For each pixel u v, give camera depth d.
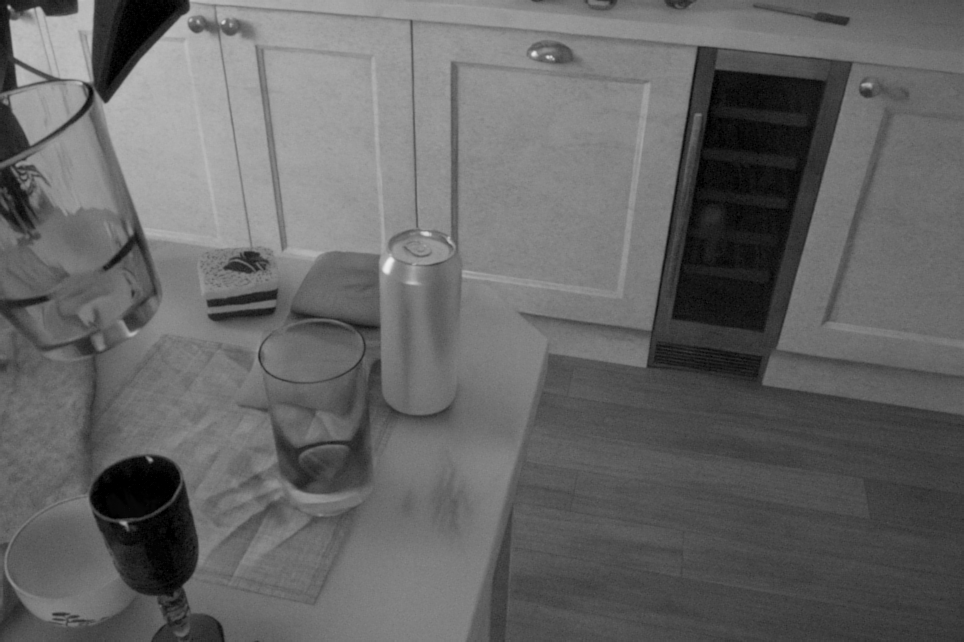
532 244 2.089
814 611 1.669
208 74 2.003
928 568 1.756
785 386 2.215
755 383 2.232
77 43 2.030
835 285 1.970
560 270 2.114
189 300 0.891
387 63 1.893
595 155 1.921
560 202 2.007
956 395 2.117
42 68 2.091
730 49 1.721
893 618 1.657
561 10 1.752
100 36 0.386
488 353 0.829
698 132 1.783
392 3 1.793
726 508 1.883
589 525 1.838
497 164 1.987
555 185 1.985
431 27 1.825
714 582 1.723
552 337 2.287
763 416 2.129
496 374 0.804
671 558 1.770
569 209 2.013
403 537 0.646
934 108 1.693
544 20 1.745
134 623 0.580
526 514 1.860
